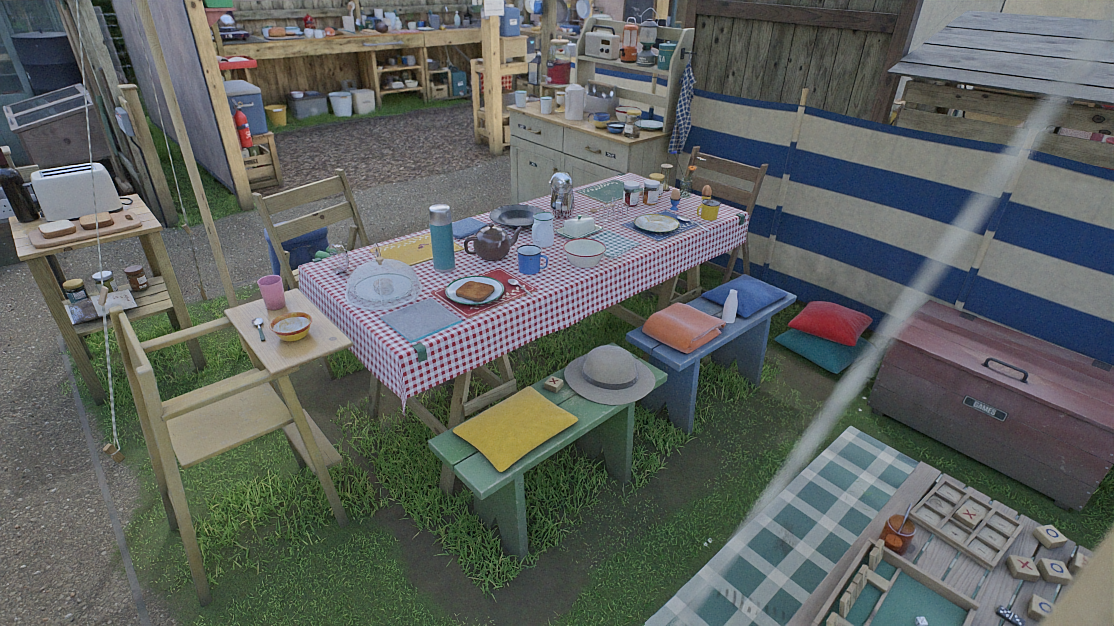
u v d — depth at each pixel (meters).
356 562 1.966
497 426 1.815
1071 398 2.141
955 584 1.433
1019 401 2.215
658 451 2.444
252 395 1.887
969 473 2.381
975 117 8.026
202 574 1.770
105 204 2.530
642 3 6.893
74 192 2.444
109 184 2.523
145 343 1.770
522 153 4.107
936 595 1.397
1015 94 8.357
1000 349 2.406
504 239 2.228
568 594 1.886
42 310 3.260
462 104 7.983
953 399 2.393
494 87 5.622
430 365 1.795
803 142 3.126
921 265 2.901
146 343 1.770
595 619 1.817
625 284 2.307
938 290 2.871
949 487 1.688
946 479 1.698
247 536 2.042
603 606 1.854
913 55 2.749
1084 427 2.088
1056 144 2.443
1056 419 2.144
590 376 2.057
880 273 3.068
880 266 3.058
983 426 2.341
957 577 1.450
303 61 7.171
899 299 3.033
